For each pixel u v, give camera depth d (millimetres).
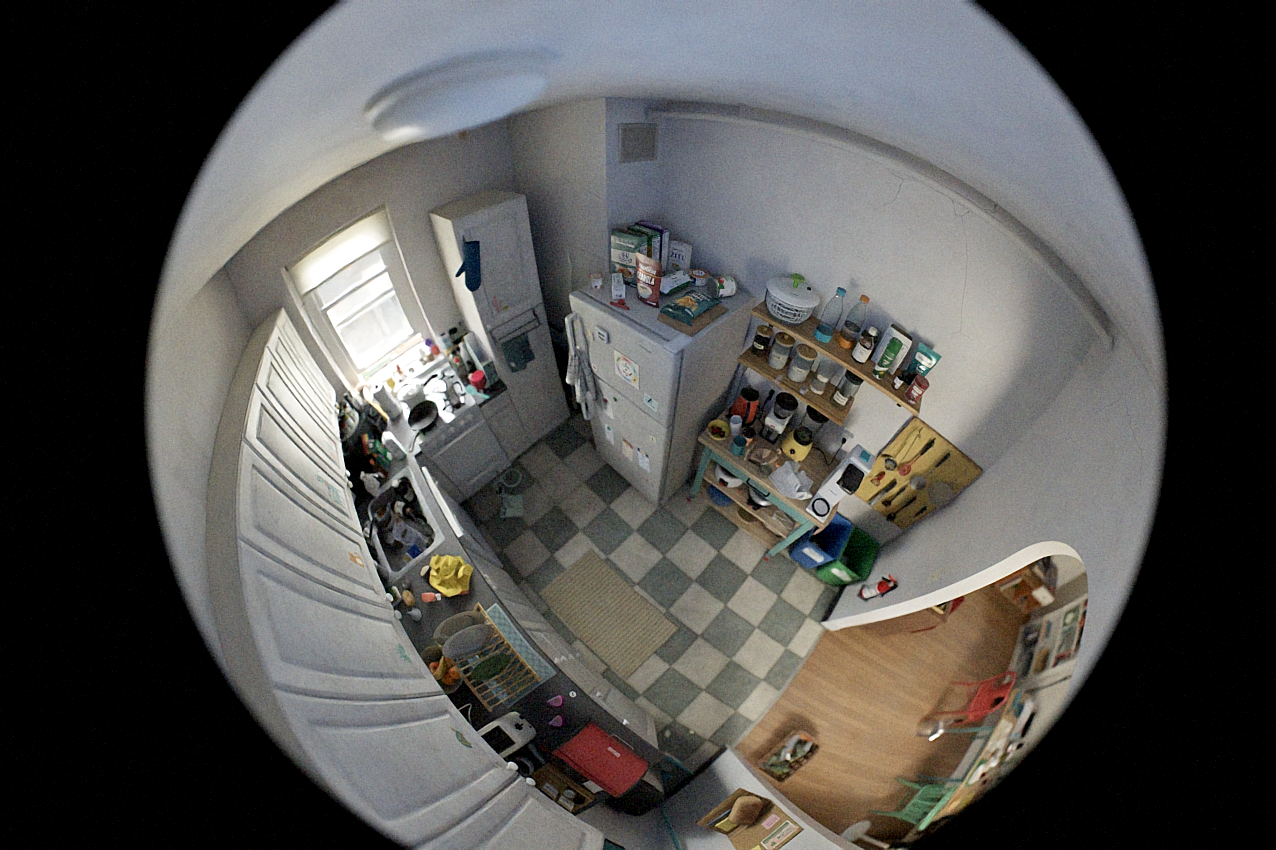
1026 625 1086
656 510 2523
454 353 1968
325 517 693
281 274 814
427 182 1350
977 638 1375
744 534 2398
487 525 2319
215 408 323
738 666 1704
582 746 711
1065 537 299
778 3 85
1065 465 431
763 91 528
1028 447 738
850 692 1431
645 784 800
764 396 1990
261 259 626
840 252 1187
